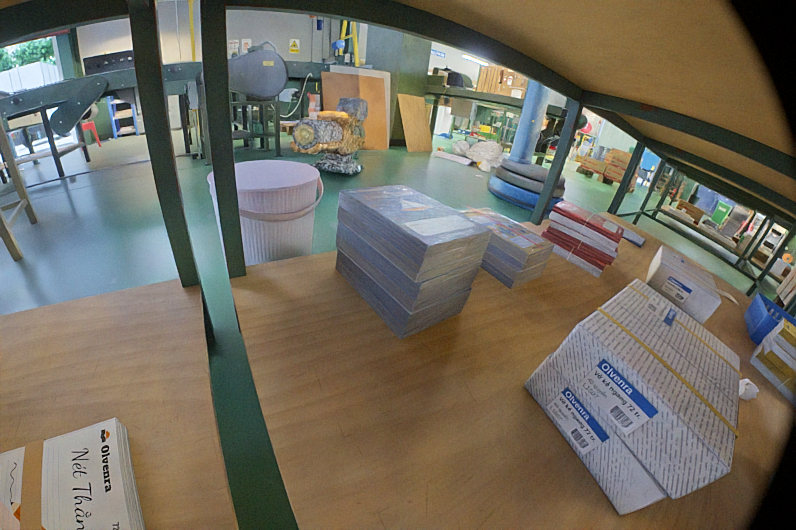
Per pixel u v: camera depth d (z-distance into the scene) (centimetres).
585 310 52.3
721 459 9.7
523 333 46.9
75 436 25.7
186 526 22.8
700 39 11.4
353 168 192.2
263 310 51.7
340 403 36.6
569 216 68.7
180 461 28.8
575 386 27.2
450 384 38.7
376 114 281.8
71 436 25.6
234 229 53.3
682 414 14.6
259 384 38.8
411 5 37.5
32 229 124.3
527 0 24.2
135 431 31.1
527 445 29.4
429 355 43.4
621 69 33.0
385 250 43.7
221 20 31.6
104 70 190.3
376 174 202.9
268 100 218.1
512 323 49.3
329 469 29.2
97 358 40.0
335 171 189.9
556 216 72.4
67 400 33.0
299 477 28.4
